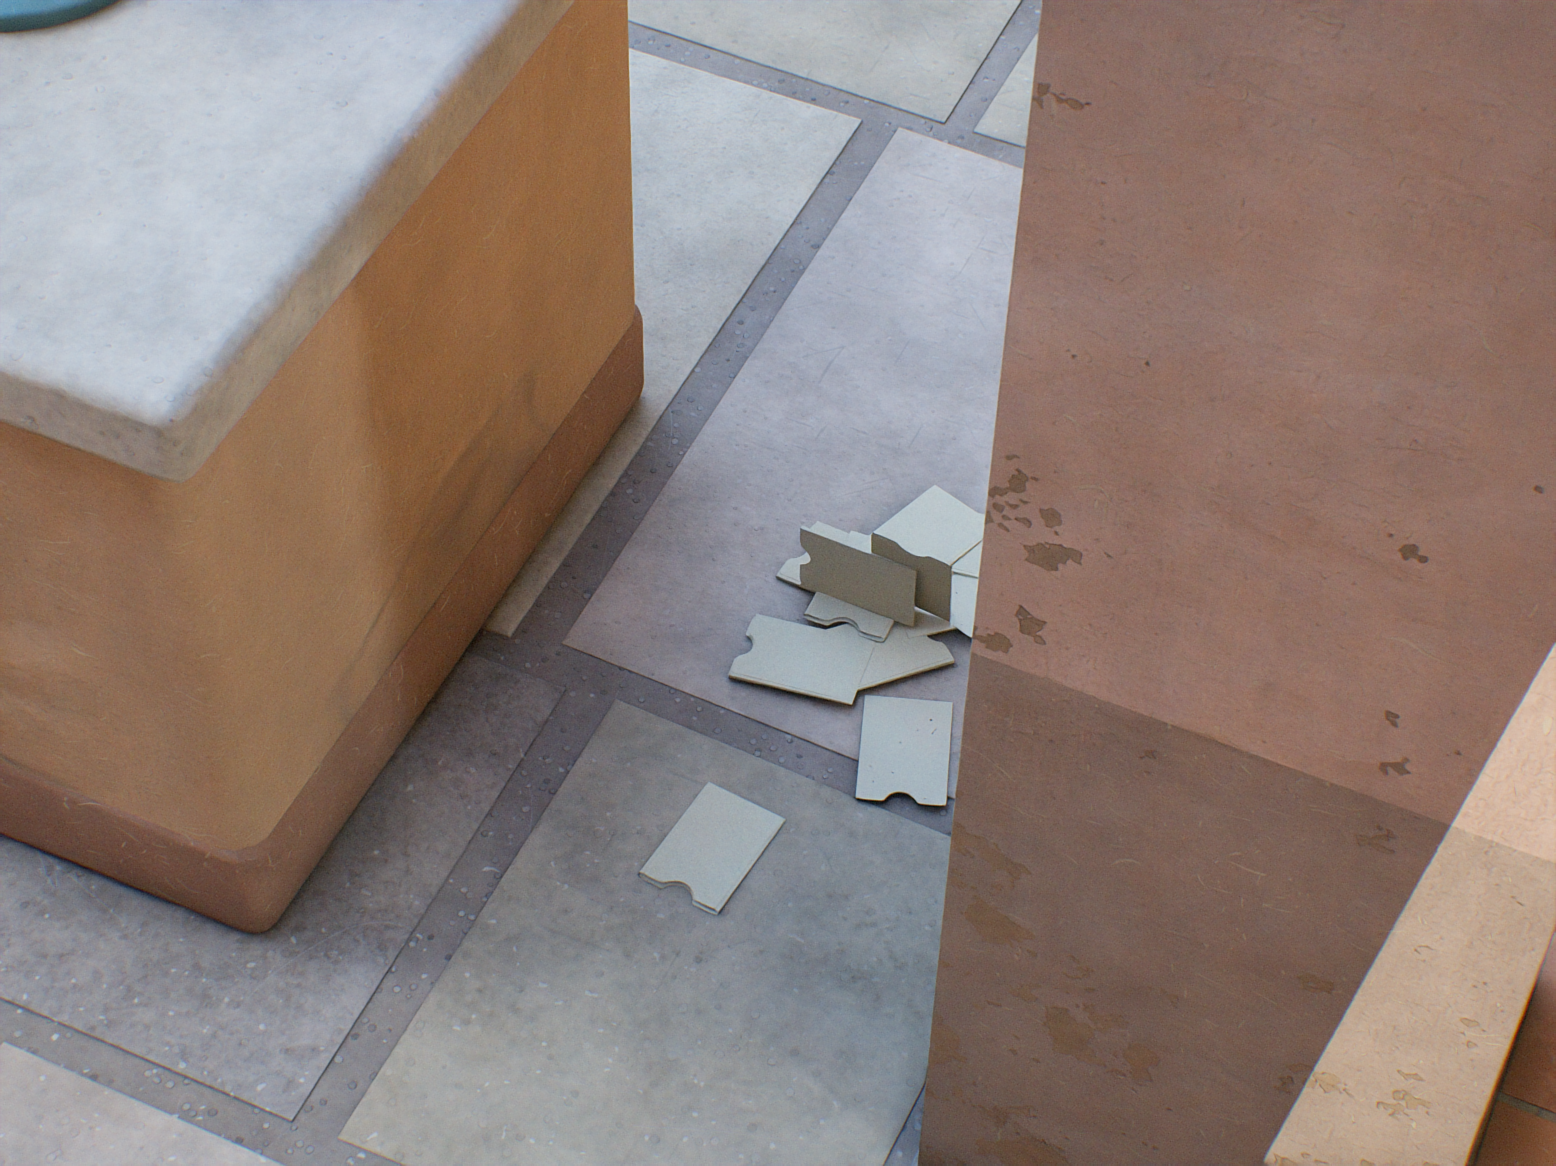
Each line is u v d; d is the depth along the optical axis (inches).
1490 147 44.72
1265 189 47.06
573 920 77.63
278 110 66.84
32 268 63.48
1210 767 57.70
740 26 100.66
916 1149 73.73
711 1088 74.55
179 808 73.79
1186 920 61.51
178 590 66.83
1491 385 47.95
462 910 77.94
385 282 69.92
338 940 77.12
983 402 89.75
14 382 62.13
